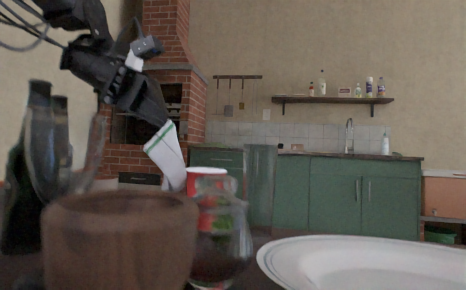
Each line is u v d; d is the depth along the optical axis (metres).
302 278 0.264
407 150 2.657
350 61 2.792
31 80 0.357
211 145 2.498
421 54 2.683
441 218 2.158
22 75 1.819
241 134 2.928
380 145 2.690
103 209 0.224
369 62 2.760
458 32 2.638
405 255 0.346
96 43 0.473
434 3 2.688
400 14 2.736
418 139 2.646
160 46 0.459
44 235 0.161
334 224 2.187
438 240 2.250
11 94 1.749
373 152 2.698
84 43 0.455
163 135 0.447
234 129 2.944
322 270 0.319
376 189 2.149
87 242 0.146
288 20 2.921
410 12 2.721
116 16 2.843
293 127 2.841
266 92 2.919
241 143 2.923
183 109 2.432
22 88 1.823
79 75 0.457
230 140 2.945
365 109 2.742
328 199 2.205
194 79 2.543
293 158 2.269
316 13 2.876
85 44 0.482
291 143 2.835
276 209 2.269
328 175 2.215
